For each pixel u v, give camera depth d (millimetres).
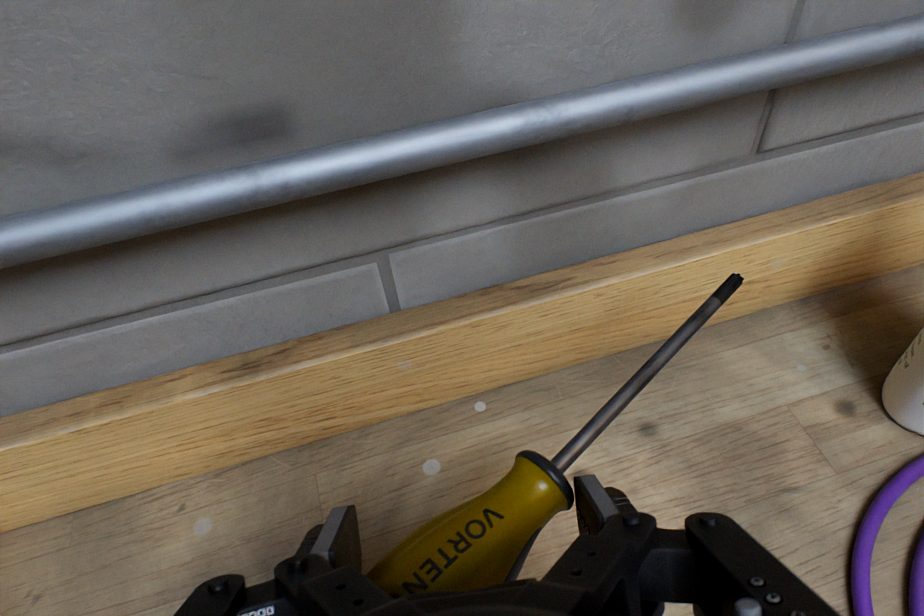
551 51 256
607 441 353
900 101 339
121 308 284
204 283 288
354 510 206
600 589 128
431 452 354
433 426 365
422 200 291
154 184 237
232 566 319
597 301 345
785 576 131
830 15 284
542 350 364
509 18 241
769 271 375
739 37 279
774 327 398
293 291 309
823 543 310
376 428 366
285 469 352
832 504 322
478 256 329
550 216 324
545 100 257
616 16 254
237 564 319
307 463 354
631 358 388
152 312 293
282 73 230
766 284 385
